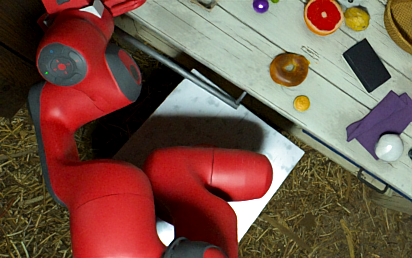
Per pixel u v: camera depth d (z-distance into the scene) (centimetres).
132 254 68.6
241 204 137.3
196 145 133.7
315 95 140.3
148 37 181.1
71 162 77.5
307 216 218.6
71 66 78.8
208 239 85.8
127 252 68.2
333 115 141.6
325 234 221.1
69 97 84.8
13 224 177.8
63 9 87.6
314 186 222.1
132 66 90.3
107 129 193.5
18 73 158.0
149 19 126.0
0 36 131.1
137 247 69.5
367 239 228.3
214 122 137.6
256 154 106.7
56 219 183.0
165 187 95.4
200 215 89.5
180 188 94.3
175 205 93.3
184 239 75.2
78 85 81.0
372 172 145.3
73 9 87.0
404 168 147.9
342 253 222.5
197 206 91.1
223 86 189.0
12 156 180.4
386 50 151.1
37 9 140.4
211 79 187.6
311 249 217.3
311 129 138.5
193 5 130.7
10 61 146.8
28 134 183.2
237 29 134.3
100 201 70.6
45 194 182.7
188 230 87.3
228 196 102.0
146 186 76.6
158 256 71.5
